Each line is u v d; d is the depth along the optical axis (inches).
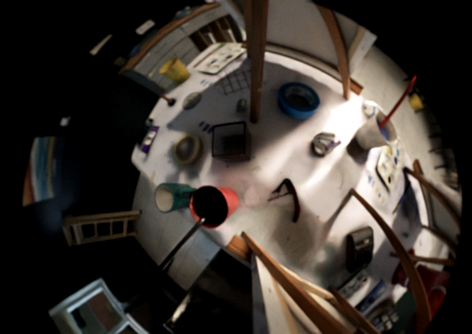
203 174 13.90
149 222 57.76
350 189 10.36
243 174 12.88
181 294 58.44
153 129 14.32
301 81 8.82
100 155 25.73
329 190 11.05
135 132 35.84
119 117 23.76
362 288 10.93
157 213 54.70
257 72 5.25
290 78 9.03
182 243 8.37
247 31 3.28
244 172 12.81
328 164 10.57
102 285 29.55
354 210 10.59
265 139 11.64
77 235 21.97
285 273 6.18
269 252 13.82
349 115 8.39
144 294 35.68
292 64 8.17
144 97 26.75
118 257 46.58
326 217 11.62
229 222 14.23
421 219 5.96
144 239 62.31
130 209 59.92
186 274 57.93
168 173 15.08
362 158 9.19
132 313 30.05
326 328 2.37
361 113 7.67
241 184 13.12
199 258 53.06
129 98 21.41
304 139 10.68
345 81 4.98
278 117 10.78
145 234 60.96
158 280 41.46
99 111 13.82
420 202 5.86
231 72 10.30
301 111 8.83
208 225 10.36
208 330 12.45
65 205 15.00
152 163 15.56
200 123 12.78
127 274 44.14
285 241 13.15
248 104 11.12
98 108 12.57
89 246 33.35
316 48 3.26
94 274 27.17
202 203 11.70
